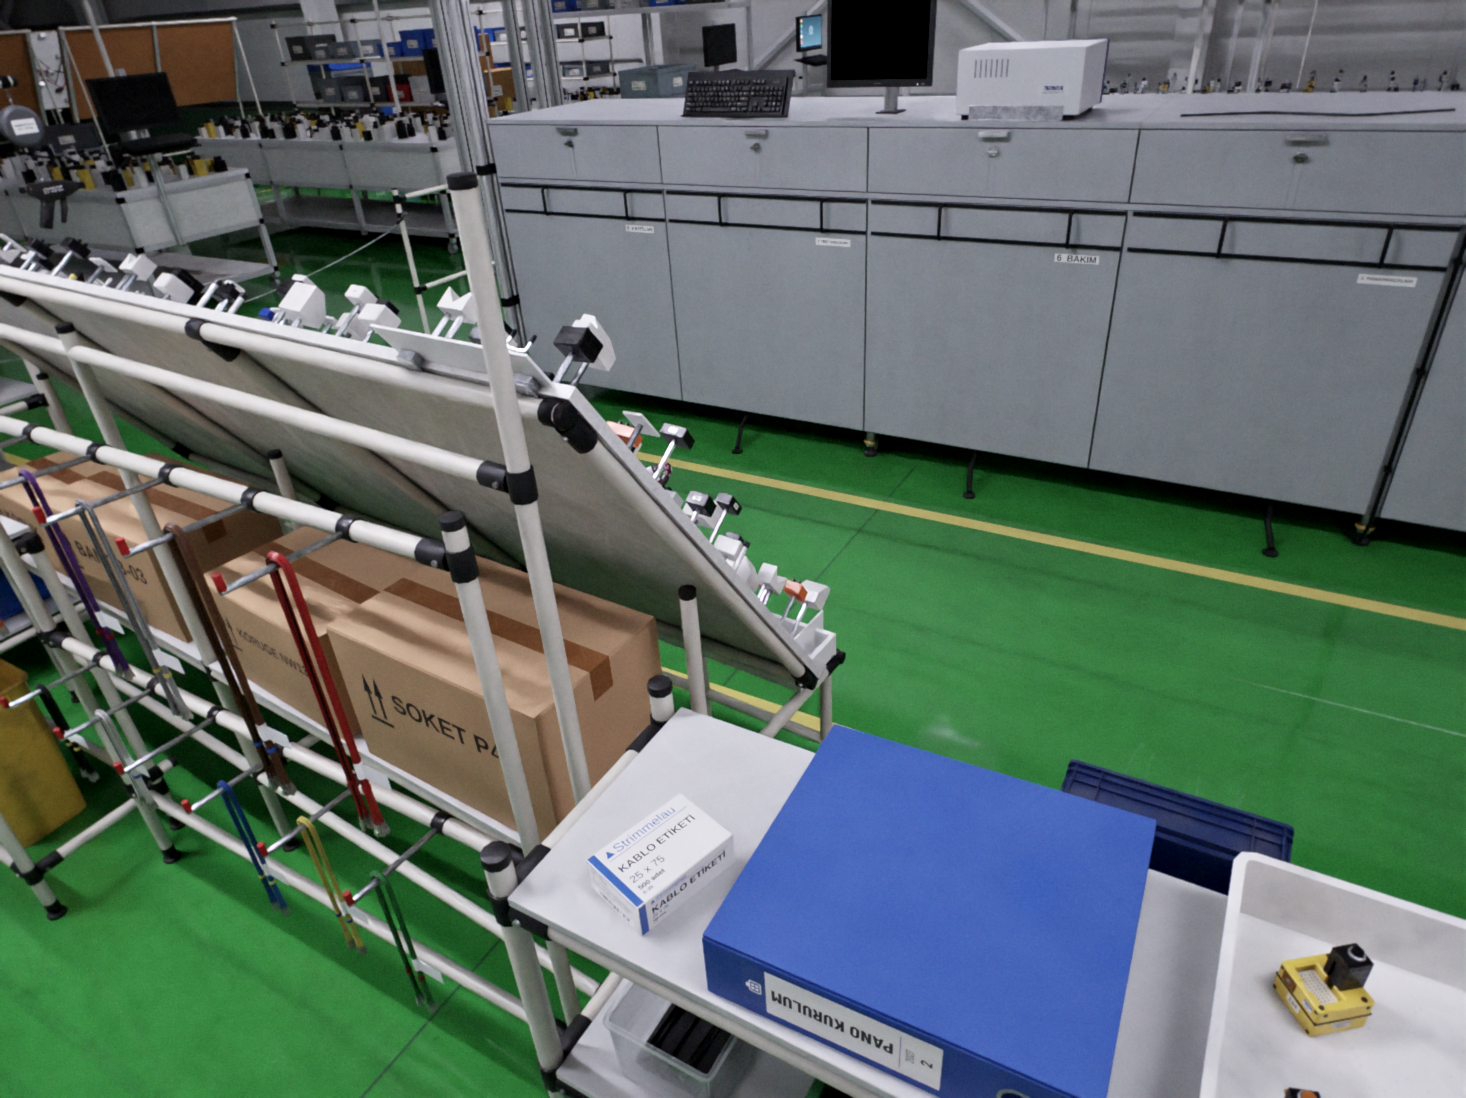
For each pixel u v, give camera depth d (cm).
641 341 439.4
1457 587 303.8
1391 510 312.9
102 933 217.2
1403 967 77.9
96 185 648.1
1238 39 874.4
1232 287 305.2
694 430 449.9
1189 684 270.4
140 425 292.0
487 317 100.2
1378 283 284.8
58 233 683.6
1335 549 327.4
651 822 92.2
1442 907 202.8
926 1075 71.1
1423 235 273.9
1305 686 266.8
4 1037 195.9
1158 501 364.0
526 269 454.0
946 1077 70.1
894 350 376.4
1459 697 259.2
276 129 852.7
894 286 363.5
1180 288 313.0
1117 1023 68.3
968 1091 69.6
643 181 397.7
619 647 151.4
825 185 358.1
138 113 613.7
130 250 645.2
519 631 156.6
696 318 417.5
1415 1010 75.2
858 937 75.7
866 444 412.4
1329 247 286.8
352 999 198.8
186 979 205.3
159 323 153.1
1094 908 76.8
